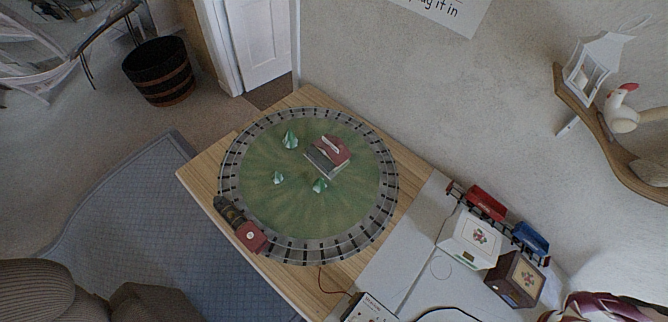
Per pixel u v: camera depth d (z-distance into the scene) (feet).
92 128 5.504
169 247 4.162
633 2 0.703
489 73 1.808
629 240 1.246
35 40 9.497
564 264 2.267
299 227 2.286
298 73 3.664
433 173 2.912
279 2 5.379
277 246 2.182
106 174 4.789
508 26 1.447
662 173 0.732
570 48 1.124
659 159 0.777
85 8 14.902
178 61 5.486
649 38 0.728
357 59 2.735
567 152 1.650
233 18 4.814
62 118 5.571
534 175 2.056
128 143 5.380
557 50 1.251
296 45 3.222
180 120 5.971
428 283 2.162
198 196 2.372
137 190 4.704
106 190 4.567
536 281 1.862
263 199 2.408
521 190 2.276
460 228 2.133
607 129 0.900
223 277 4.020
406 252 2.321
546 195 2.063
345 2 2.294
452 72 2.049
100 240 3.918
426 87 2.355
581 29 0.875
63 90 6.463
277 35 6.112
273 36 6.049
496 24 1.505
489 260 1.973
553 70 1.270
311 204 2.436
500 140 2.128
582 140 1.462
